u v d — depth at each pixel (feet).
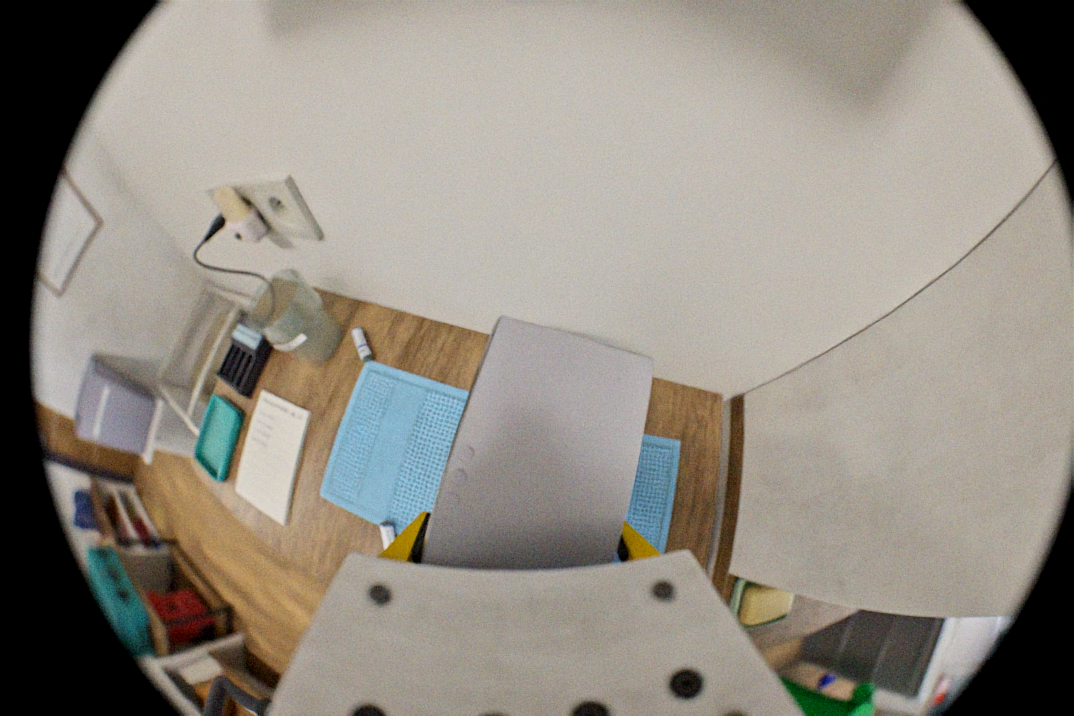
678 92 0.278
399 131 0.396
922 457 0.266
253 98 0.247
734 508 0.880
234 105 0.238
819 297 0.514
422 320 1.095
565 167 0.439
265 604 1.659
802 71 0.175
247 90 0.221
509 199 0.526
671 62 0.241
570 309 0.838
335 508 0.729
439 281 0.848
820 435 0.614
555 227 0.572
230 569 1.667
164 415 1.025
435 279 0.842
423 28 0.222
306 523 0.671
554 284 0.749
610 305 0.776
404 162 0.463
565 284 0.739
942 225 0.198
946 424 0.224
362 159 0.455
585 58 0.264
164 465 1.789
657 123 0.330
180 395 1.272
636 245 0.565
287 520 0.649
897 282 0.364
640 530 0.852
